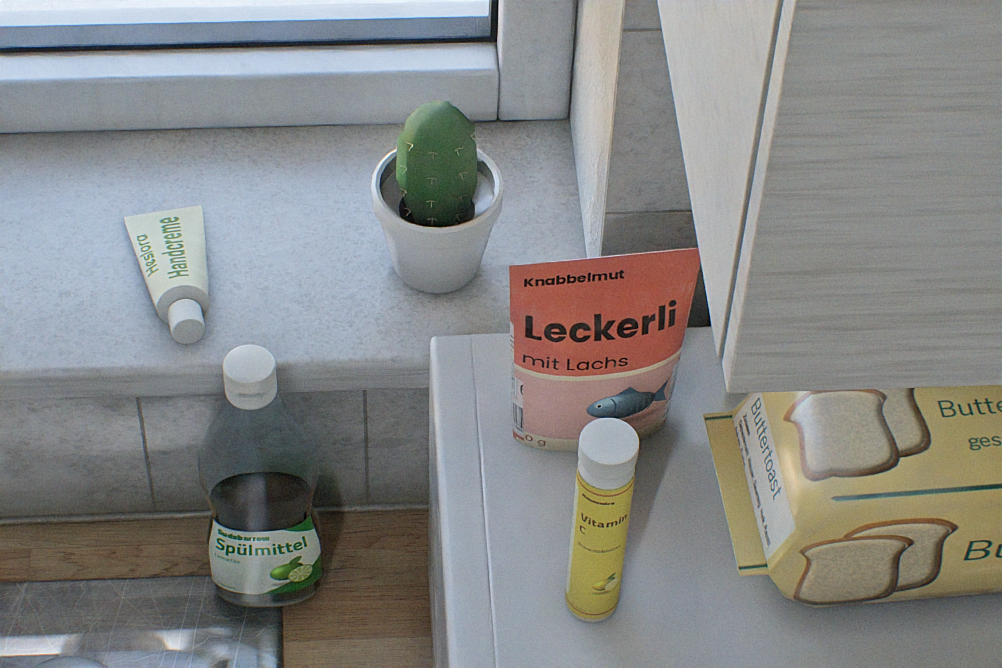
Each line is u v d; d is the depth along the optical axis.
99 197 1.479
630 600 1.204
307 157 1.509
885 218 0.853
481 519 1.237
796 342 0.908
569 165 1.511
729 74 0.894
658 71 1.257
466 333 1.410
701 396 1.299
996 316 0.903
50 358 1.387
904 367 0.925
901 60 0.789
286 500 1.410
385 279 1.438
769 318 0.895
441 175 1.355
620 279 1.181
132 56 1.497
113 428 1.477
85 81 1.482
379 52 1.506
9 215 1.466
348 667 1.478
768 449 1.176
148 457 1.504
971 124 0.816
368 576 1.526
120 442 1.489
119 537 1.541
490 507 1.242
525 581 1.211
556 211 1.483
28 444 1.484
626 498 1.112
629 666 1.177
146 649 1.487
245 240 1.457
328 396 1.465
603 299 1.186
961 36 0.782
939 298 0.892
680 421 1.286
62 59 1.493
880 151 0.824
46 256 1.443
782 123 0.809
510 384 1.301
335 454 1.515
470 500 1.245
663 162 1.314
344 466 1.526
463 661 1.176
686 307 1.203
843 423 1.152
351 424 1.490
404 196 1.396
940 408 1.161
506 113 1.529
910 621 1.201
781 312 0.893
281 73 1.491
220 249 1.451
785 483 1.153
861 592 1.180
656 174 1.322
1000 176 0.839
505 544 1.226
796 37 0.777
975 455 1.141
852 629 1.196
